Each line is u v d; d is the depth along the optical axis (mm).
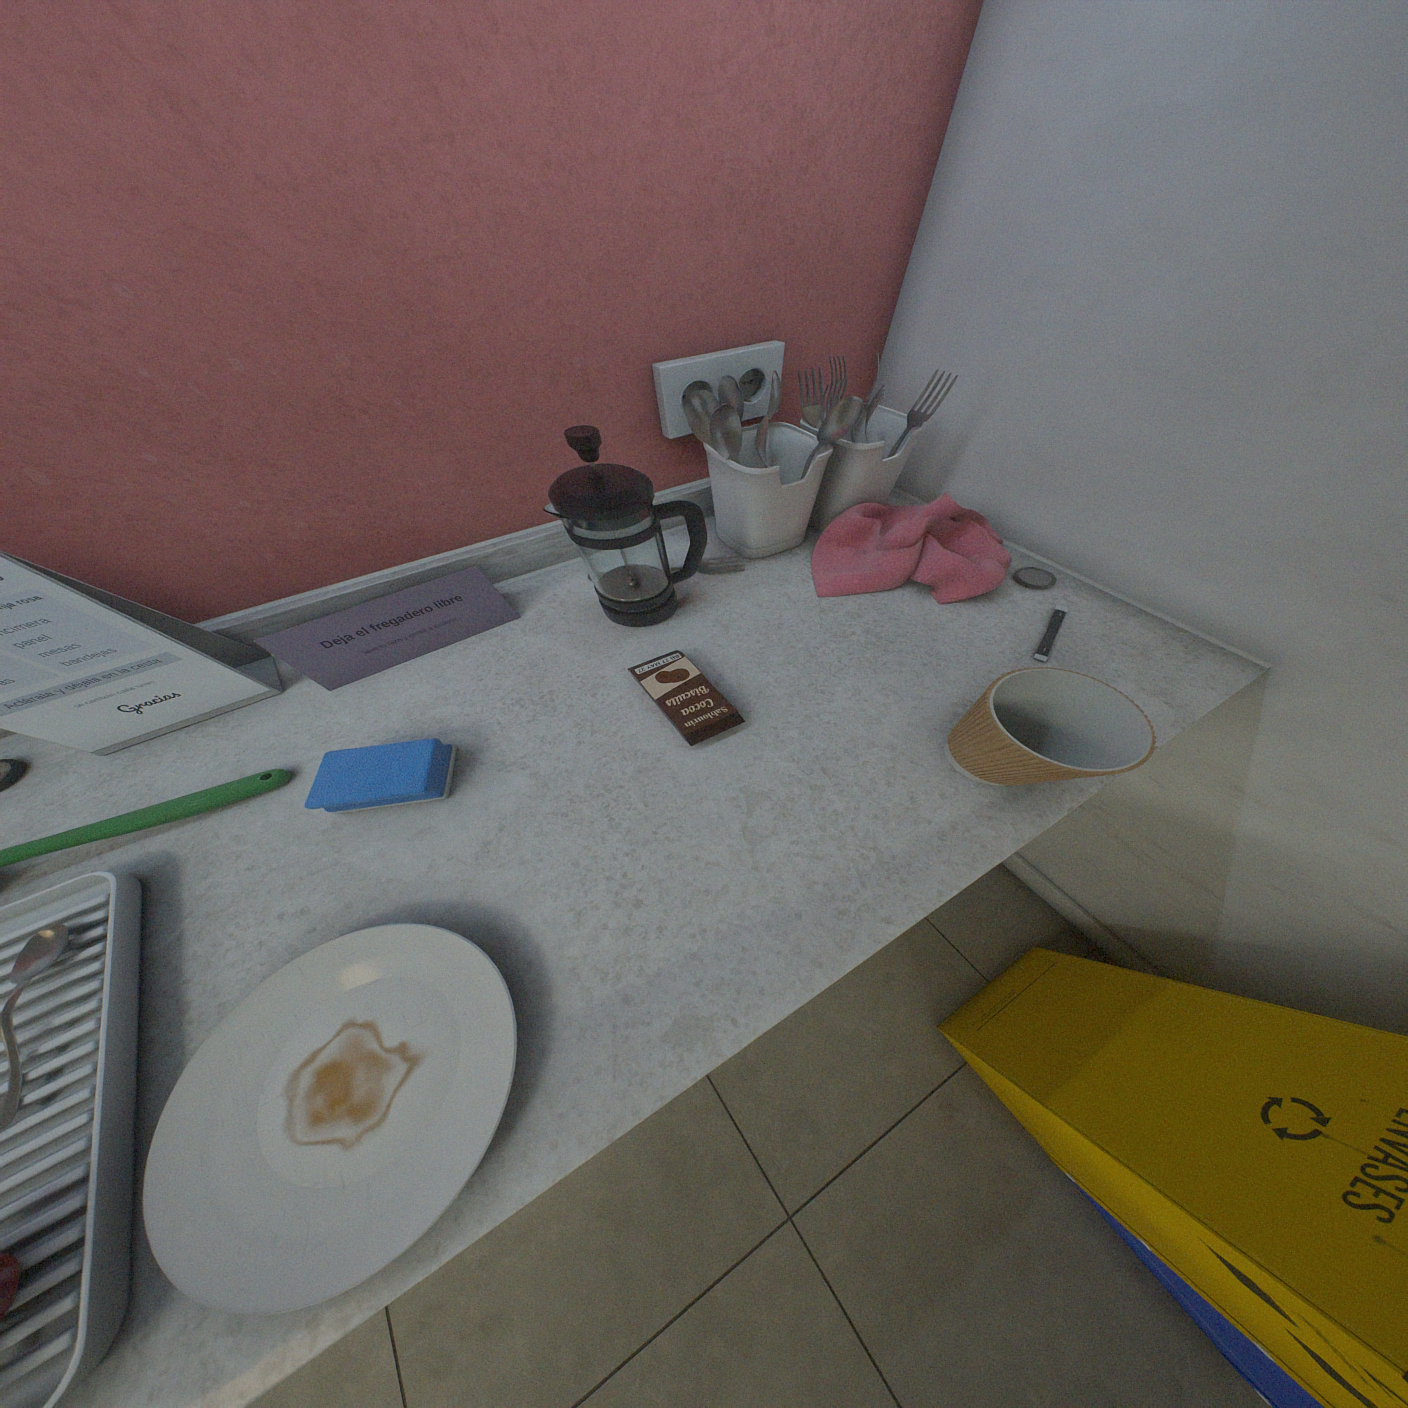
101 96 210
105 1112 240
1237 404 354
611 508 336
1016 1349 657
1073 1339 661
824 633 482
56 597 311
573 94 275
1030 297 413
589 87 276
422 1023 272
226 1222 219
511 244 317
